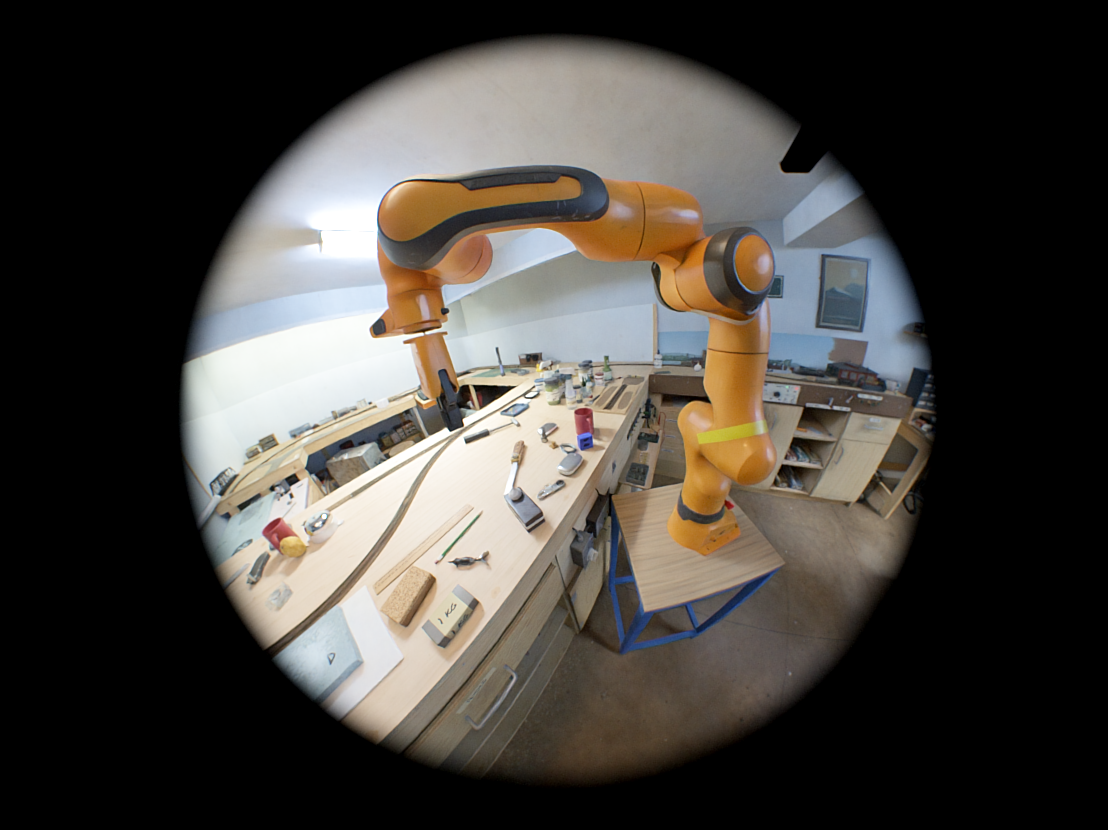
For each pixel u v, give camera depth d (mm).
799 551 857
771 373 1205
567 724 451
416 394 2123
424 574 324
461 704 187
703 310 275
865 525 722
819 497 1078
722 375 301
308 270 800
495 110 342
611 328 2061
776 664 423
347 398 1949
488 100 300
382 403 1824
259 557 278
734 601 465
